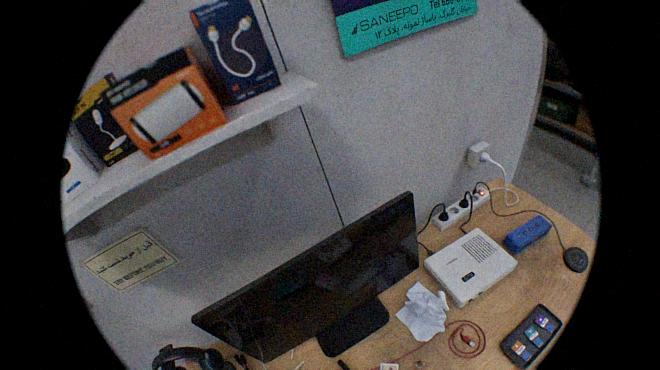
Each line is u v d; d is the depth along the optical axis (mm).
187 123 299
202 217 564
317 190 672
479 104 763
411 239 621
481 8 555
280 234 706
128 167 322
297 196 653
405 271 695
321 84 509
